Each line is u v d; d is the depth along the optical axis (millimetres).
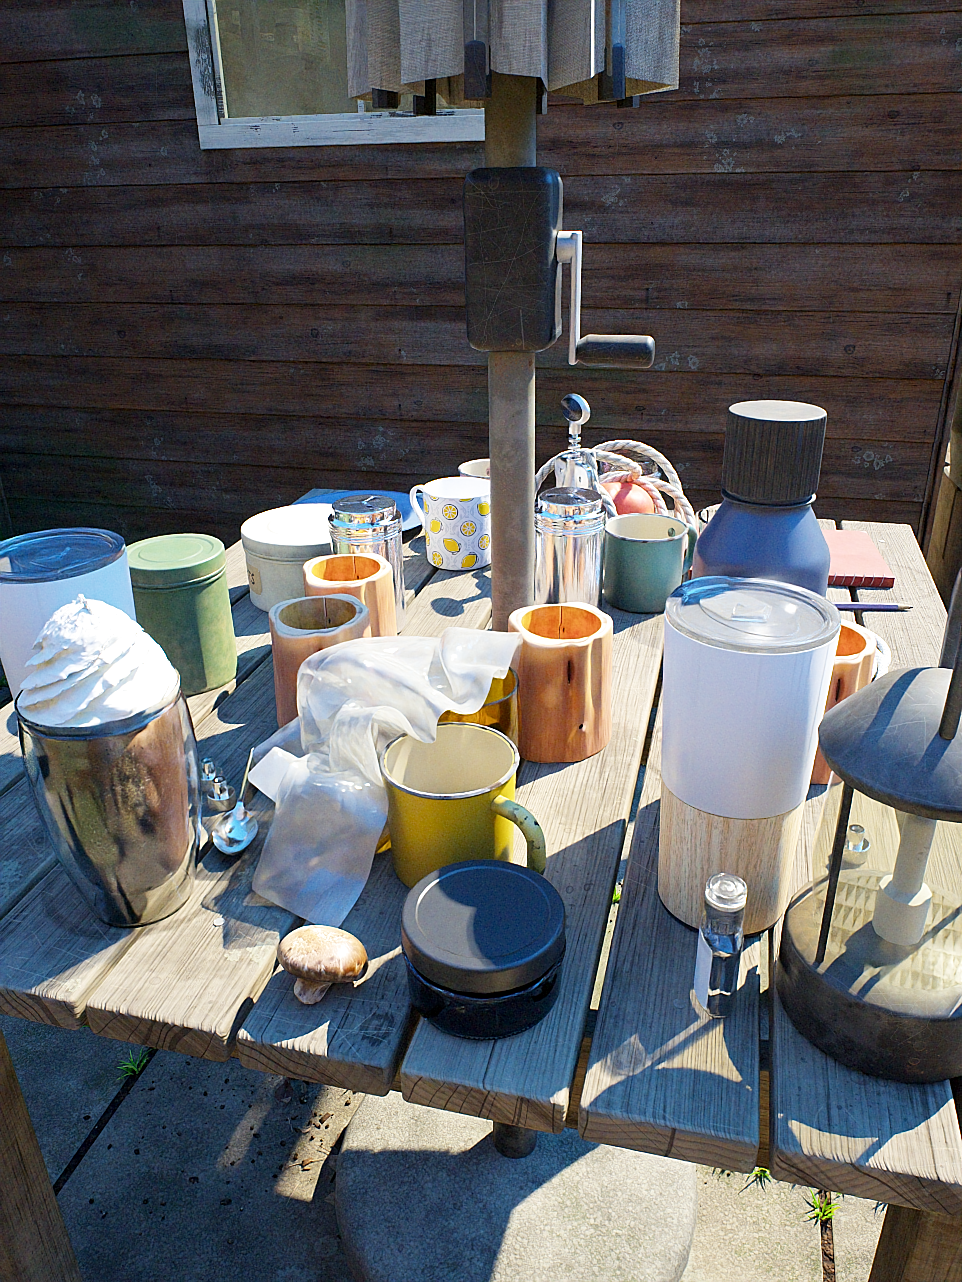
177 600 788
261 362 2470
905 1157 426
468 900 509
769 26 1903
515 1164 1135
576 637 750
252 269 2372
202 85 2208
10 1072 730
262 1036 494
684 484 2325
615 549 945
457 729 619
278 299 2385
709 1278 1089
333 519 879
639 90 669
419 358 2358
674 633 493
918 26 1843
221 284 2407
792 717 483
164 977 531
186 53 2199
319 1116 1291
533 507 820
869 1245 1119
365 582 799
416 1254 1062
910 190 1959
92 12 2211
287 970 501
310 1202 1181
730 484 556
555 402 2322
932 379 2094
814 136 1960
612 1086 463
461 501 1037
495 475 802
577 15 590
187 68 2212
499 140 692
